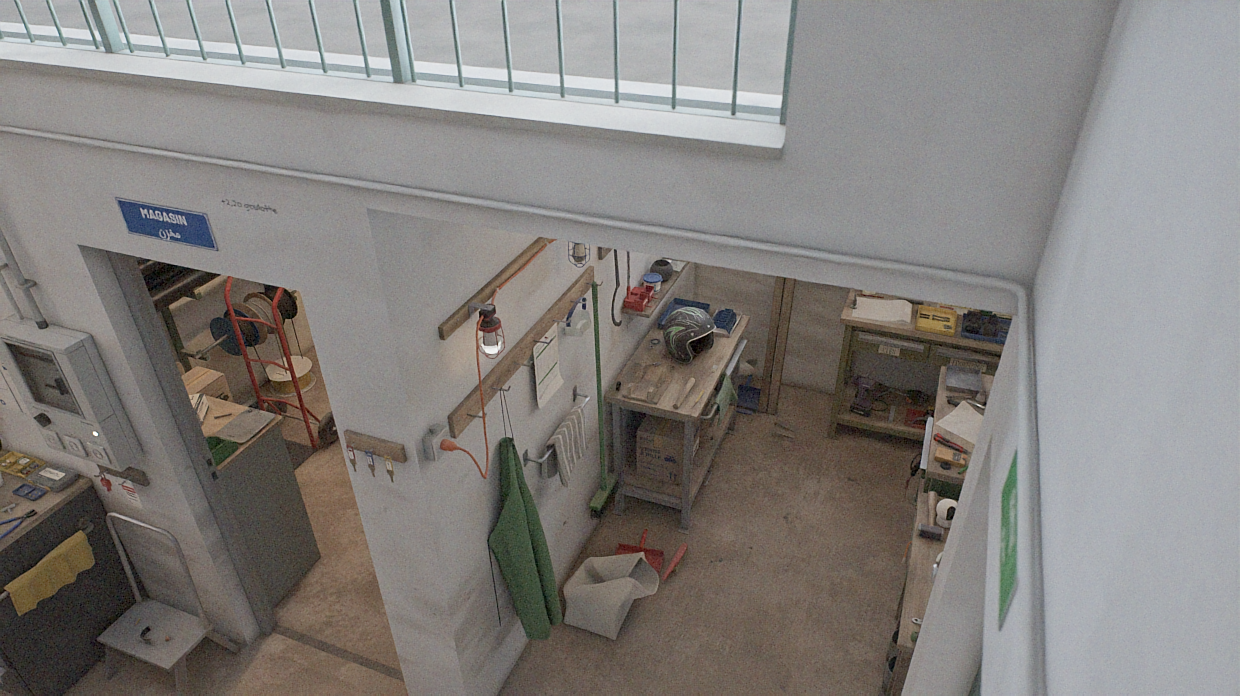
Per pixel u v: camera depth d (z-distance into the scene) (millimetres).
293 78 2009
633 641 3760
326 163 2047
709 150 1627
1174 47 869
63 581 3356
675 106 1728
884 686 3402
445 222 2428
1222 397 545
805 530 4326
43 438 3197
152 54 2212
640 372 4081
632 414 4585
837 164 1563
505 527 3108
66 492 3392
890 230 1592
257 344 5099
